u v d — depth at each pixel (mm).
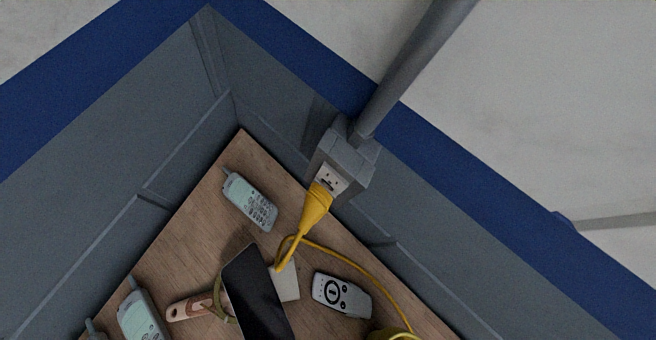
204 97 397
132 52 243
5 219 214
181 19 277
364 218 386
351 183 224
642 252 131
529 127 131
